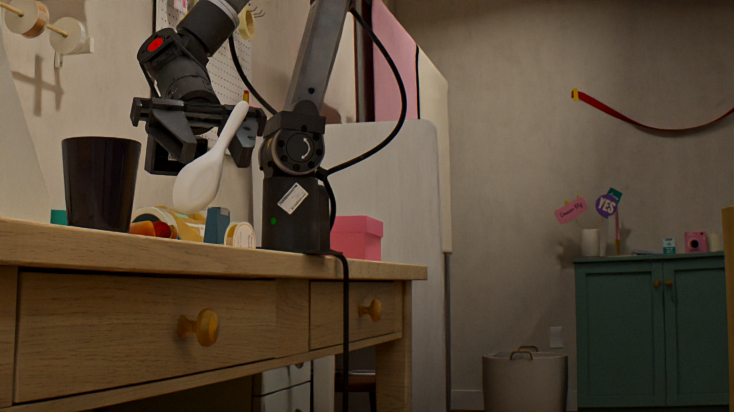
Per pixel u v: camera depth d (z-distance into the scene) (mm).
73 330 706
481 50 5668
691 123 5030
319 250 1140
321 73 1212
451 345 5304
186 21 1222
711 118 4987
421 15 5884
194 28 1211
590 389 4532
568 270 5131
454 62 5722
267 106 1346
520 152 5418
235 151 1042
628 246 5020
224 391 1975
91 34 2414
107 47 2484
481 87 5613
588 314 4636
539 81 5471
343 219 1651
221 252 895
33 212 718
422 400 2900
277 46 3742
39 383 658
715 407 4257
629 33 5306
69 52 2148
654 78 5182
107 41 2487
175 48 1192
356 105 3691
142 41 2671
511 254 5293
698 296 4418
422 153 3027
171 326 857
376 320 1449
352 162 1213
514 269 5263
